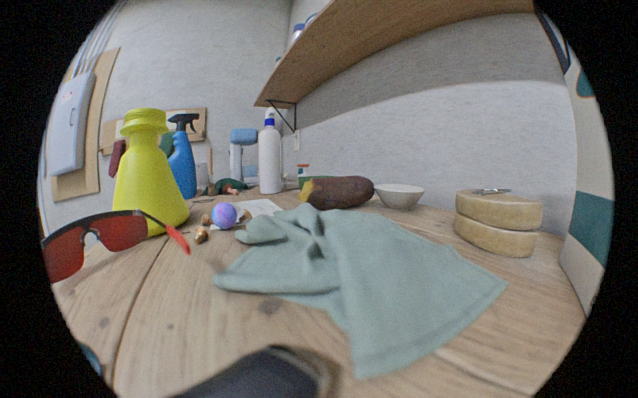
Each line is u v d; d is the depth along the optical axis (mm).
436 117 292
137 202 128
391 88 370
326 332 67
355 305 67
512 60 107
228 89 799
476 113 216
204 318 64
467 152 251
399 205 273
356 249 100
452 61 217
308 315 79
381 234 116
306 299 90
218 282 87
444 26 189
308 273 107
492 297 63
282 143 1064
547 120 93
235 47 730
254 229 152
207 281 96
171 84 580
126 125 111
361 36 304
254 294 92
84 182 293
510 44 92
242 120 897
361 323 58
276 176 475
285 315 78
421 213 268
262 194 471
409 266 98
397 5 172
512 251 93
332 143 618
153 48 399
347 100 516
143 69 418
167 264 103
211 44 633
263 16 738
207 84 716
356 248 101
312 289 89
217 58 694
